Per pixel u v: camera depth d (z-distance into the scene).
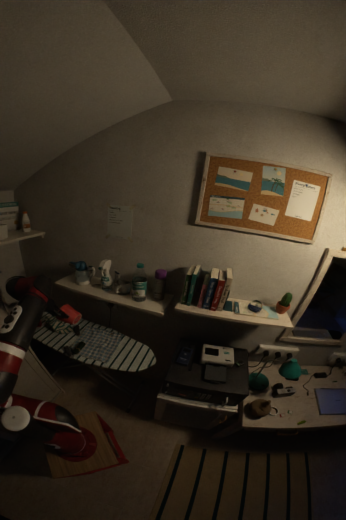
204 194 0.769
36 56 0.185
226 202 0.759
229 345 1.081
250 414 0.672
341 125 0.492
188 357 0.889
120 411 1.081
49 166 0.902
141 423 0.995
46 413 0.368
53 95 0.378
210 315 0.776
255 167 0.672
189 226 0.854
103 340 1.034
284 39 0.171
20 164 0.756
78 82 0.360
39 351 1.388
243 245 0.826
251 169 0.680
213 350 0.903
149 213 0.875
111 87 0.442
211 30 0.189
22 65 0.194
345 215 0.648
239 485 0.448
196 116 0.645
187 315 1.057
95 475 0.473
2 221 0.949
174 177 0.782
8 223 0.998
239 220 0.776
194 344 1.009
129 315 1.176
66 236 1.057
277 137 0.605
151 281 1.022
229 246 0.844
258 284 0.879
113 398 1.201
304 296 0.840
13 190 1.043
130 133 0.737
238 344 1.061
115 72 0.365
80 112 0.542
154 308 0.871
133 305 0.874
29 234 0.989
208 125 0.652
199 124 0.659
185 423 0.935
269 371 0.987
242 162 0.677
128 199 0.872
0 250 1.066
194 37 0.223
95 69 0.323
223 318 0.767
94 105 0.526
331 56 0.172
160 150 0.745
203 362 0.842
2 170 0.715
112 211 0.915
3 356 0.272
